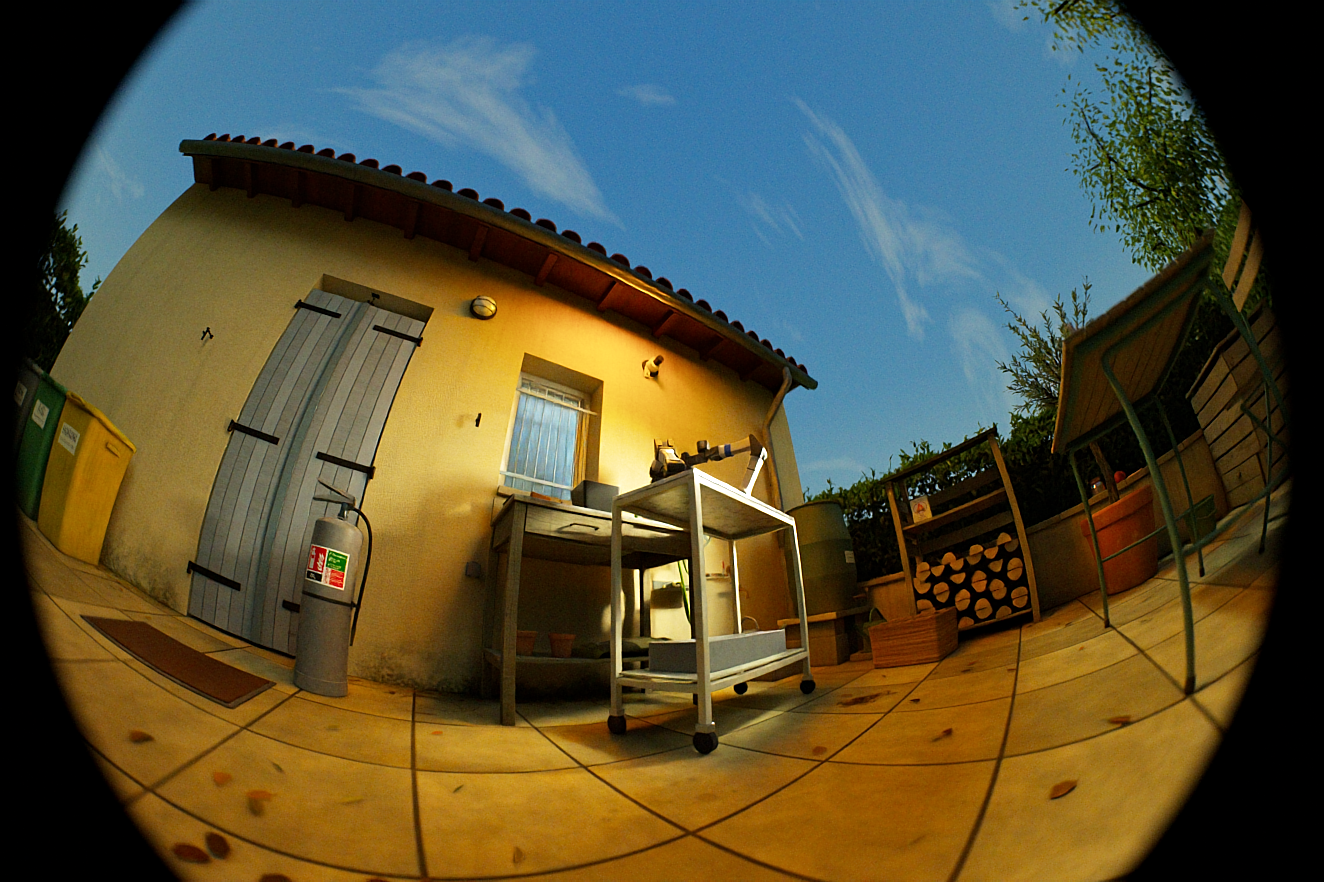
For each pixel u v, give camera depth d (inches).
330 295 60.40
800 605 58.53
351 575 36.54
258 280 47.47
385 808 10.85
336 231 64.83
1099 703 7.64
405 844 8.24
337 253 63.81
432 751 22.59
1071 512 46.83
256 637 30.31
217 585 28.37
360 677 40.37
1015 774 8.14
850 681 53.25
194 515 28.53
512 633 42.67
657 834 14.25
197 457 31.55
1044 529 53.15
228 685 13.43
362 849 6.16
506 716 36.76
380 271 70.73
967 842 5.44
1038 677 19.23
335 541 35.47
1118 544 26.37
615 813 17.06
